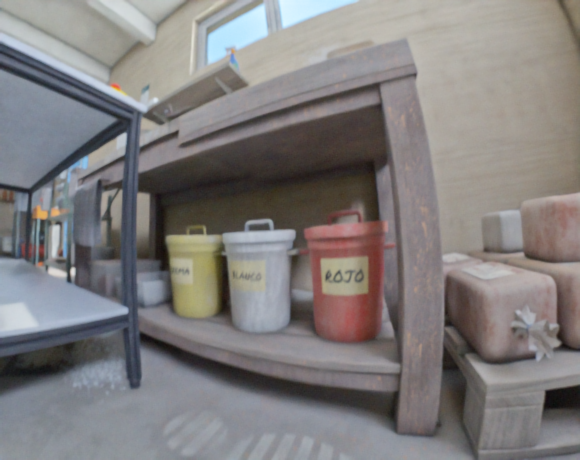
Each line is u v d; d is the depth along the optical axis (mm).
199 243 852
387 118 448
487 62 760
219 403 554
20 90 516
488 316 288
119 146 2462
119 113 666
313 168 1132
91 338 903
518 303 253
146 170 909
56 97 589
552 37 537
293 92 577
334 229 563
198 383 653
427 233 381
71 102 630
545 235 291
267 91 620
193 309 835
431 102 931
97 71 2760
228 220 1534
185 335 699
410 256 395
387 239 929
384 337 511
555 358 188
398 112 434
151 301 967
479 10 772
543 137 590
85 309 563
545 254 289
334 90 517
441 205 875
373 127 683
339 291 553
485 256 550
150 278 1282
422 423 319
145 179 1418
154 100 1752
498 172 722
